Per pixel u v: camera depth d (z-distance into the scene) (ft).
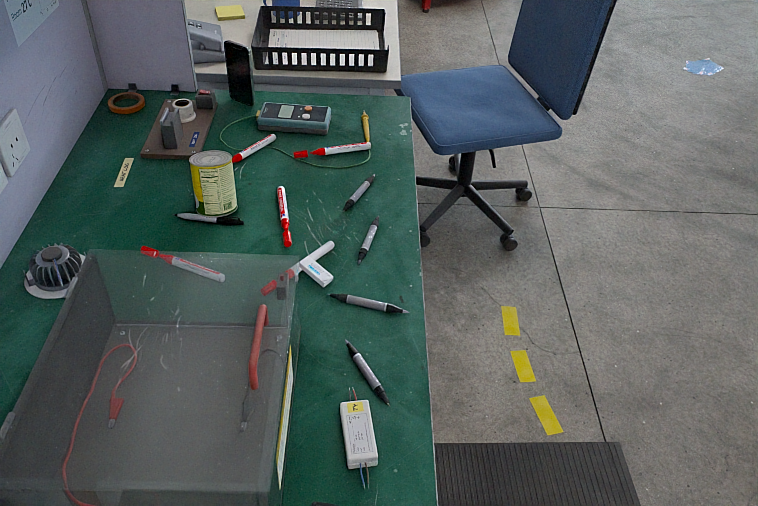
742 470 5.852
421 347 3.490
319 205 4.321
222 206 4.100
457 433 6.007
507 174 8.971
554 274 7.580
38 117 4.180
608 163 9.262
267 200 4.337
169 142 4.618
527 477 5.700
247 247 4.000
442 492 5.568
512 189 8.729
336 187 4.469
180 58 5.119
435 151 6.773
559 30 6.925
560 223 8.255
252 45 5.569
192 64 5.162
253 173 4.546
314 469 2.956
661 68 11.443
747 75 11.384
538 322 7.033
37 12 4.111
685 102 10.610
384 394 3.218
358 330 3.558
